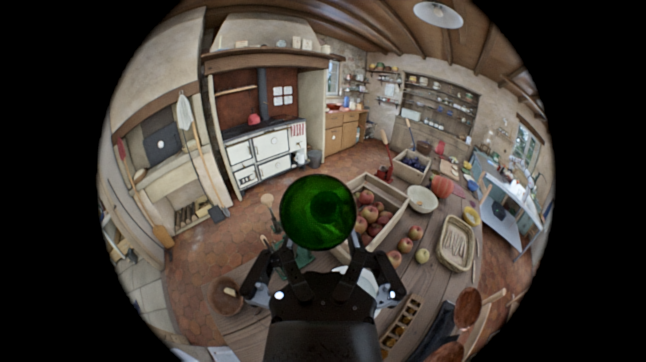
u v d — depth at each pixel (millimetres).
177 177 965
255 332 223
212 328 420
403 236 557
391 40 1674
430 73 2022
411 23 835
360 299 80
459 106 1755
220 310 232
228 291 303
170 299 389
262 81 1599
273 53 1092
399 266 442
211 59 702
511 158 763
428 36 980
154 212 761
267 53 1051
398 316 265
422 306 285
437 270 390
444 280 342
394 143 3172
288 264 107
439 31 687
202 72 1043
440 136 2247
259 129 1547
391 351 168
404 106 2915
